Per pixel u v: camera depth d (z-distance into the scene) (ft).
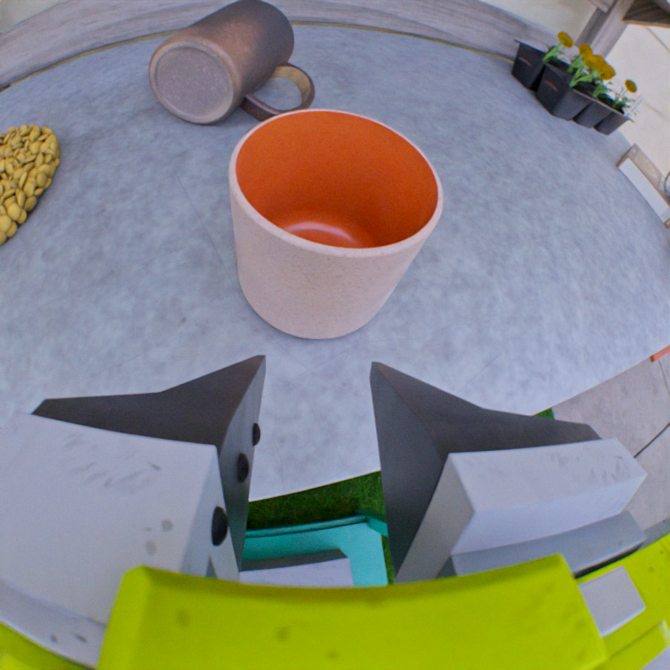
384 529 2.198
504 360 0.639
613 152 1.235
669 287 0.912
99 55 0.858
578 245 0.829
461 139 0.894
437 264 0.691
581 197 0.939
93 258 0.566
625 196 1.063
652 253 0.956
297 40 1.007
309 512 2.966
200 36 0.503
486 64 1.254
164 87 0.633
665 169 2.785
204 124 0.729
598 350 0.704
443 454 0.167
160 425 0.164
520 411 0.606
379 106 0.882
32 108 0.707
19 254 0.536
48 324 0.504
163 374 0.520
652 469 3.812
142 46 0.896
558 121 1.167
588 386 0.660
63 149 0.654
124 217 0.609
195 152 0.700
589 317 0.735
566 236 0.830
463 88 1.057
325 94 0.864
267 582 2.030
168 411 0.179
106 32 0.825
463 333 0.643
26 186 0.534
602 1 0.839
